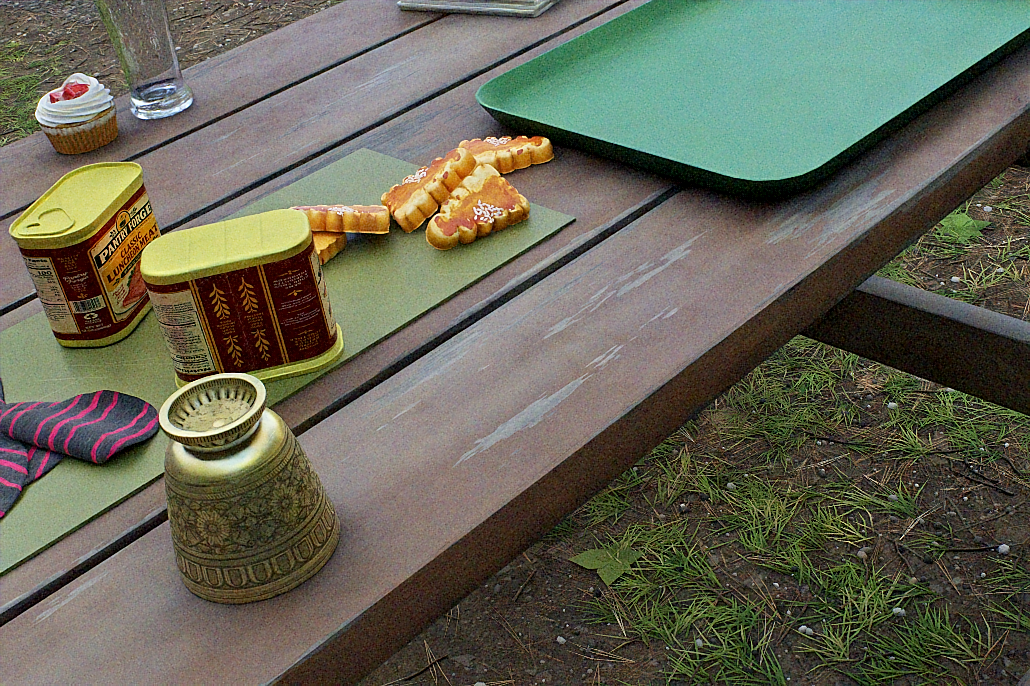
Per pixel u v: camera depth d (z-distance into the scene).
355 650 0.607
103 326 0.827
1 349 0.853
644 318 0.777
